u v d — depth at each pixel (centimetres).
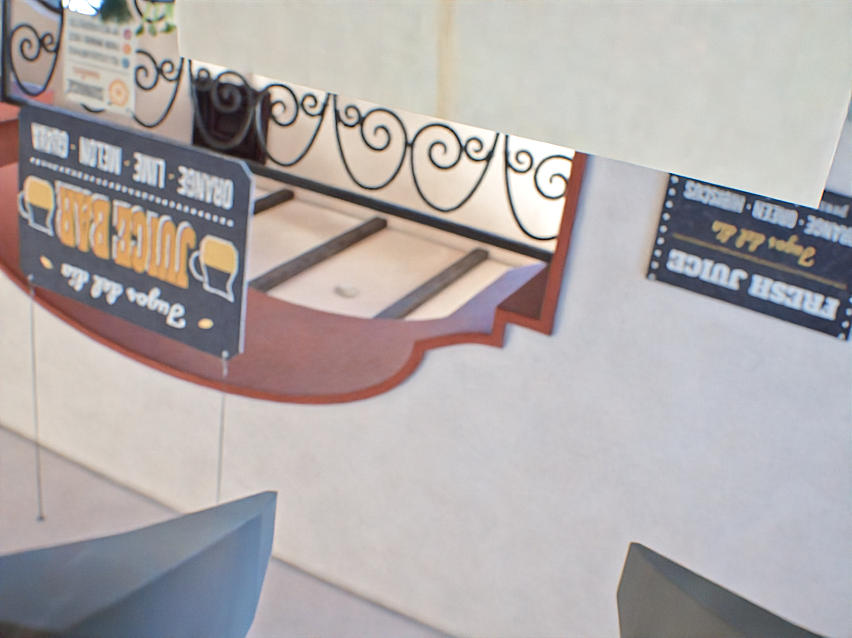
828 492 304.1
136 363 413.4
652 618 14.0
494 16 27.4
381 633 383.4
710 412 313.0
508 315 329.2
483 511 362.1
